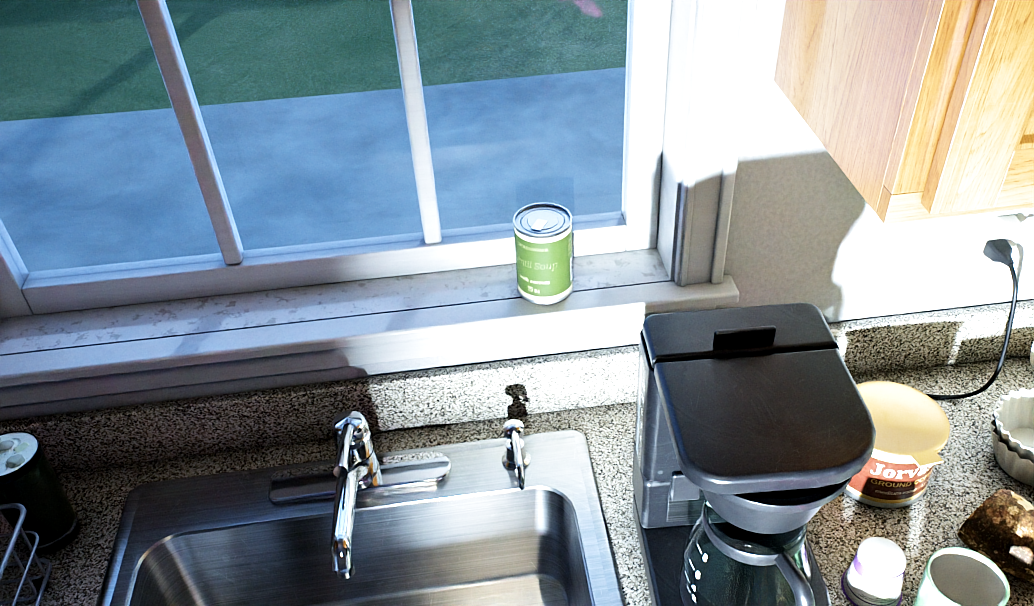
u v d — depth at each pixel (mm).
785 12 1005
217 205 1167
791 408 877
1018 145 770
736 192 1159
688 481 873
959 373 1374
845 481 844
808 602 893
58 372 1150
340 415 1187
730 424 865
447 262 1263
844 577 1104
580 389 1321
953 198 795
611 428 1315
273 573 1270
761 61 1047
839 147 905
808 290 1282
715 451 840
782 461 827
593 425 1321
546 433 1308
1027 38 705
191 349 1168
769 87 1069
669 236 1211
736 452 838
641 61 1108
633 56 1104
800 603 895
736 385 905
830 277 1271
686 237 1171
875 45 810
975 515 1092
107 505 1248
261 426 1288
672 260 1215
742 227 1196
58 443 1259
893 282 1292
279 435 1303
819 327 966
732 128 1073
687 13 1009
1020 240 1203
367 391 1270
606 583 1116
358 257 1239
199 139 1107
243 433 1292
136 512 1233
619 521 1189
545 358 1289
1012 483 1213
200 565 1242
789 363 926
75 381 1204
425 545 1276
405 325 1186
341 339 1174
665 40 1095
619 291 1222
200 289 1241
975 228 1242
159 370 1209
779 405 881
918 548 1141
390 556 1280
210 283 1237
